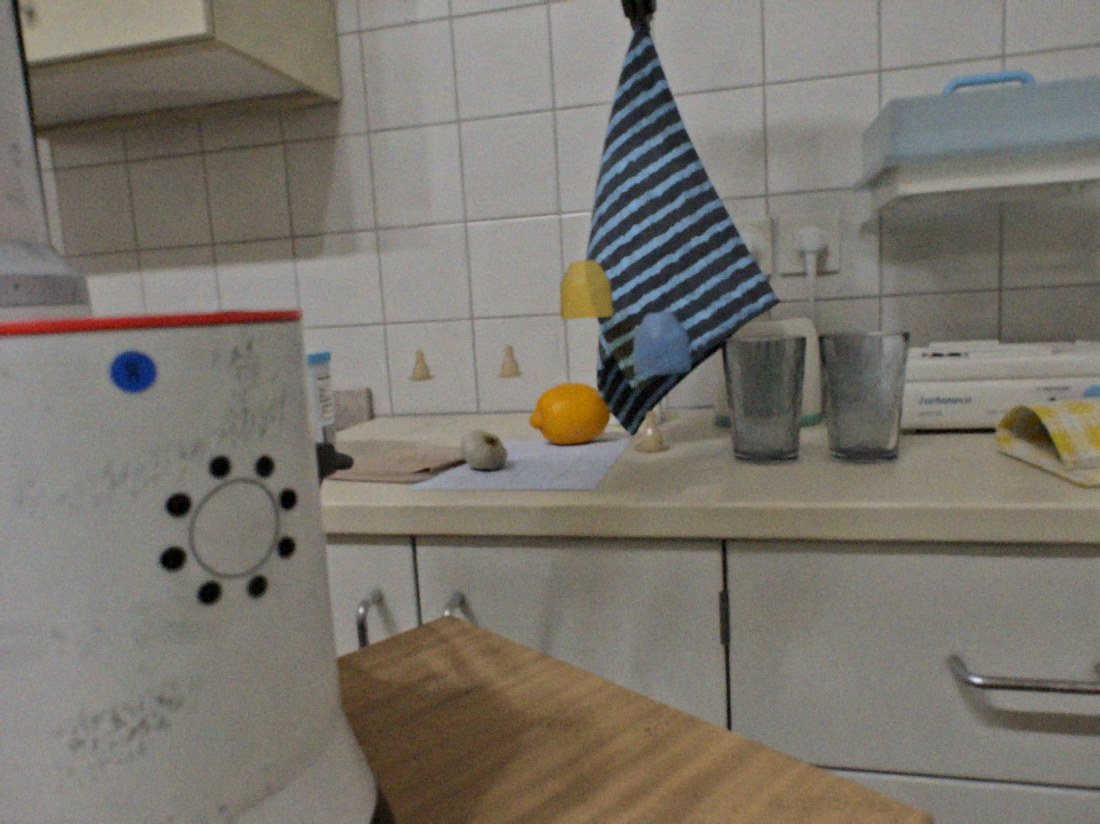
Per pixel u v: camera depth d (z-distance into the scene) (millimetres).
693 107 1095
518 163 1163
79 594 193
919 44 1020
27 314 296
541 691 422
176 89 1139
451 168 1187
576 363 1185
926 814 306
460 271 1207
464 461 830
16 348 184
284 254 1272
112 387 191
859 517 589
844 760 629
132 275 1344
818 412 958
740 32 1067
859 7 1030
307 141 1236
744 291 791
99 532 193
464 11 1150
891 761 621
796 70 1058
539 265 1177
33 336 185
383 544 699
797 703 632
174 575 202
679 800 324
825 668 622
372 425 1169
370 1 1181
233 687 215
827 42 1044
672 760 352
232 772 216
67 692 195
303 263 1266
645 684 659
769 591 624
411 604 700
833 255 1072
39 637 192
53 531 190
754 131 1081
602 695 414
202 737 209
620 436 946
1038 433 738
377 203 1223
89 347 188
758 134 1080
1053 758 592
